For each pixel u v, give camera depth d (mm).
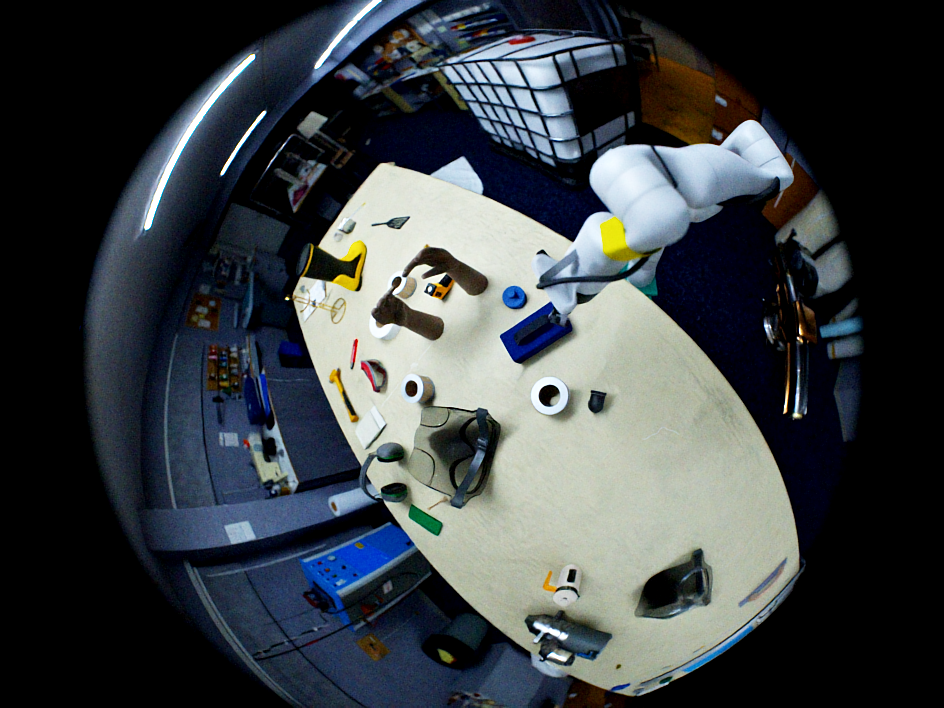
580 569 558
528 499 692
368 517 2129
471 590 725
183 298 1648
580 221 1486
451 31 822
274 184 4364
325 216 3046
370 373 948
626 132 1008
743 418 406
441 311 906
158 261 652
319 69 1264
